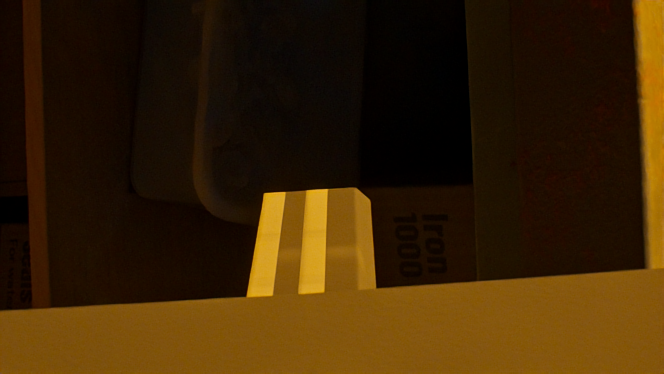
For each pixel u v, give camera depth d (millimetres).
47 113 619
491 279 389
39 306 622
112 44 652
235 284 712
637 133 319
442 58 868
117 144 652
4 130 966
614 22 322
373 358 114
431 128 855
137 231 660
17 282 930
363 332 118
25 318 125
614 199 323
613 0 322
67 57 629
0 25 962
